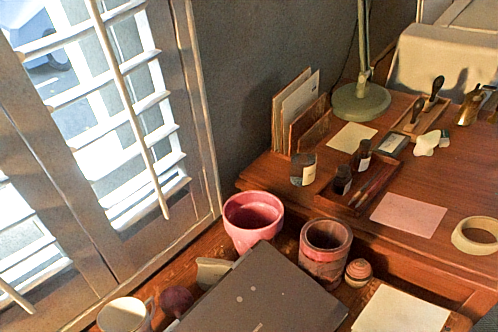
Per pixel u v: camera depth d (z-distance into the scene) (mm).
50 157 553
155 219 768
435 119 988
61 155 563
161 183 794
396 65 1165
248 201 839
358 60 1286
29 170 540
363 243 809
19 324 644
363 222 819
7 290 563
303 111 944
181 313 736
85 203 625
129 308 672
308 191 886
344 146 976
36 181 553
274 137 933
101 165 644
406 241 782
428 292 846
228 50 791
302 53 1005
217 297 673
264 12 833
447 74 1112
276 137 940
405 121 1010
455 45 1071
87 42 613
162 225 793
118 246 720
